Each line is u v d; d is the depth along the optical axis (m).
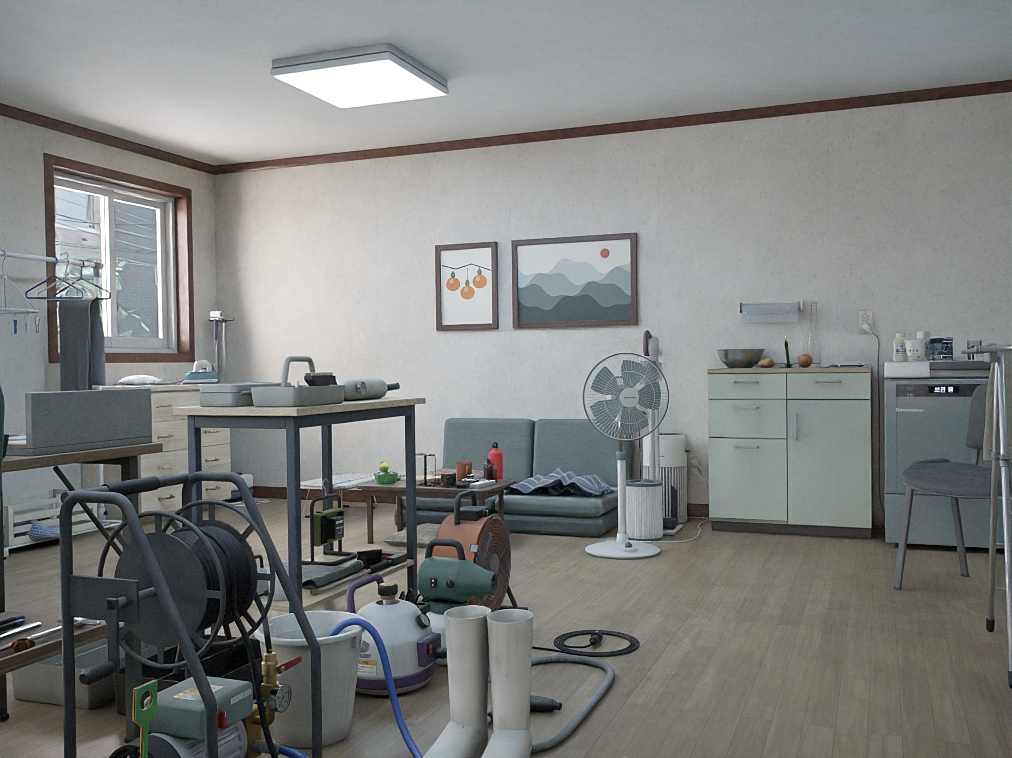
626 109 5.289
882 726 2.347
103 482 5.401
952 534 4.433
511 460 5.718
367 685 2.568
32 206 5.258
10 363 5.120
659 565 4.228
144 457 5.429
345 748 2.252
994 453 2.954
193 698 1.868
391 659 2.572
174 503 5.658
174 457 5.659
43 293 5.323
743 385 4.946
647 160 5.570
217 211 6.682
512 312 5.871
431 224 6.085
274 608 2.899
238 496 6.406
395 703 2.271
